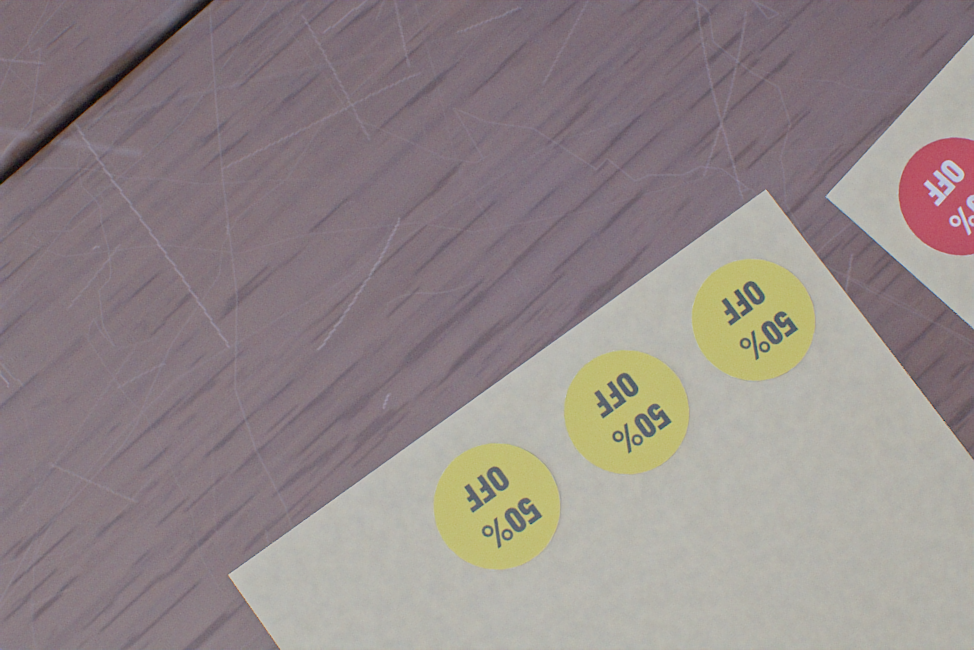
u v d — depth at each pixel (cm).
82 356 36.4
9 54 37.5
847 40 37.7
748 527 35.9
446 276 36.8
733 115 37.4
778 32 37.7
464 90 37.4
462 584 35.6
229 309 36.6
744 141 37.3
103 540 35.7
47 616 35.5
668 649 35.5
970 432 36.3
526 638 35.5
